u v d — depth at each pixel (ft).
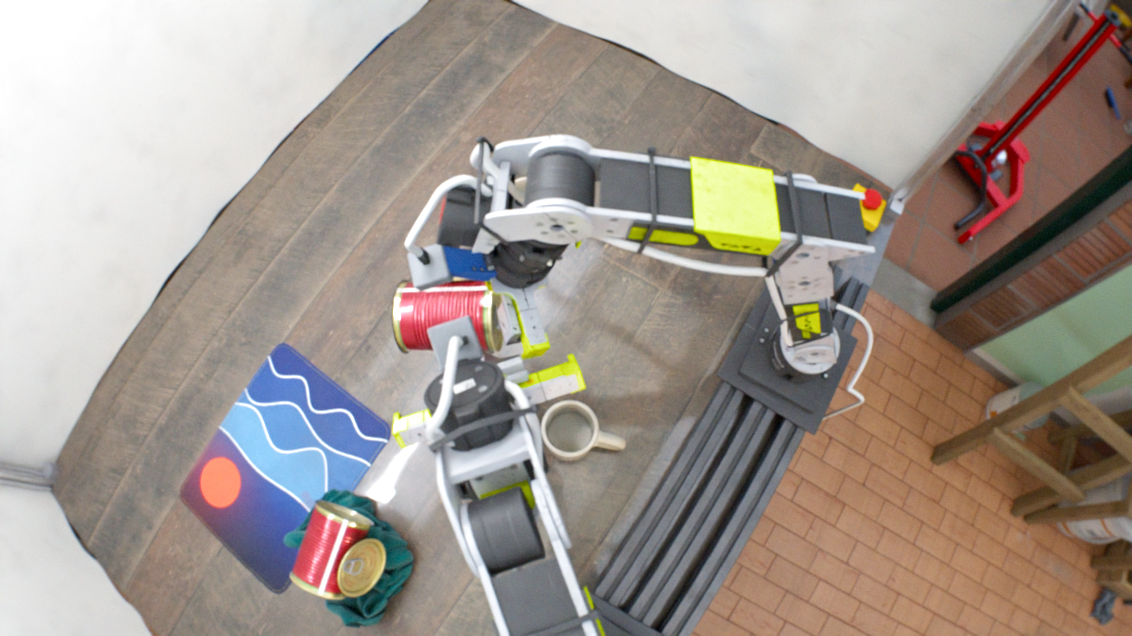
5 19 1.404
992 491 5.103
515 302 1.867
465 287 2.073
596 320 3.065
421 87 3.656
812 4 2.592
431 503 2.736
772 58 3.081
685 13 3.170
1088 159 6.751
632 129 3.504
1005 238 6.196
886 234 3.245
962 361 5.636
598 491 2.756
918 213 6.303
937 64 2.407
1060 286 3.958
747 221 1.411
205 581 2.549
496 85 3.646
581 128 3.508
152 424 2.854
